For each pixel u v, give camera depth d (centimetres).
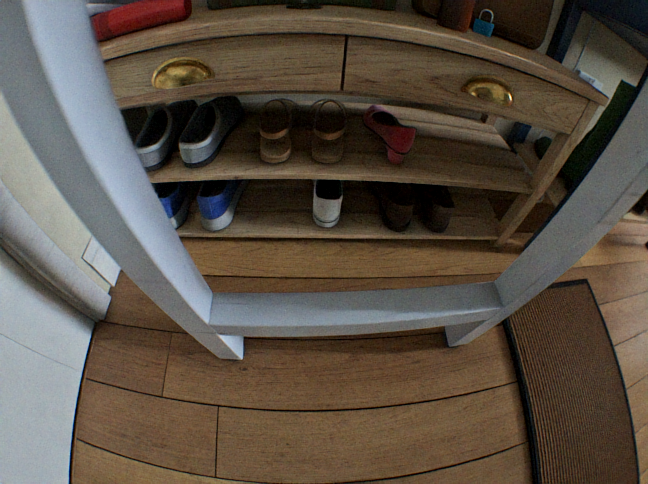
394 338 54.5
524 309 58.5
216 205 58.3
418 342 54.0
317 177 50.5
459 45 29.2
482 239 68.3
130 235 17.2
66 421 32.0
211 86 34.4
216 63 31.7
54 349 34.4
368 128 59.5
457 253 68.9
